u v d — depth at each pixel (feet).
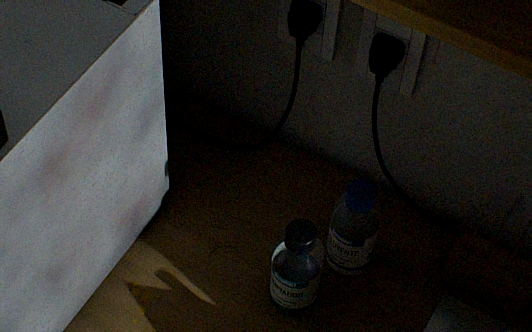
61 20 3.010
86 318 3.622
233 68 4.105
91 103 3.004
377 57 3.461
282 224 3.915
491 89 3.439
